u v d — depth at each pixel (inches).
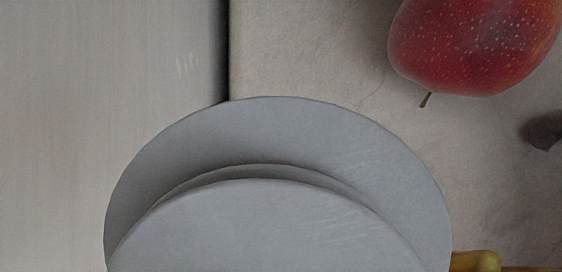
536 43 7.82
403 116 10.72
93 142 6.55
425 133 10.54
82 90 6.26
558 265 9.54
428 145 10.51
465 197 10.21
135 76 7.94
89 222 6.44
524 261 9.77
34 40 5.26
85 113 6.34
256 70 12.14
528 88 9.76
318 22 11.51
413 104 10.64
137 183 2.16
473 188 10.15
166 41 9.42
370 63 11.02
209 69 12.69
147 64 8.46
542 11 7.57
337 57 11.32
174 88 9.89
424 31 8.34
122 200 2.25
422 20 8.35
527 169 9.76
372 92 11.00
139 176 2.15
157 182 2.09
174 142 2.02
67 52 5.91
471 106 10.18
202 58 12.01
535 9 7.54
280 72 11.89
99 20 6.72
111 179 7.08
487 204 10.05
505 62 7.99
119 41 7.35
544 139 9.40
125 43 7.56
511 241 9.87
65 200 5.86
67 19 5.91
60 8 5.76
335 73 11.34
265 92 12.04
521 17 7.58
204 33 12.20
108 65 6.99
